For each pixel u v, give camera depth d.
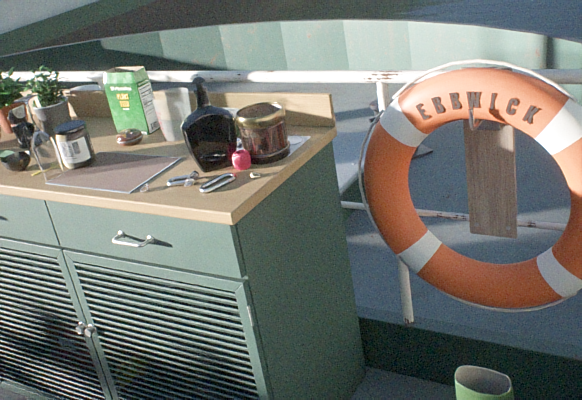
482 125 1.674
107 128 2.182
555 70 1.563
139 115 2.036
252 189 1.588
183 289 2.179
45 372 2.490
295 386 1.838
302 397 1.876
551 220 2.895
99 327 2.001
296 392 1.846
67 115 2.213
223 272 1.612
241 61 5.623
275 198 1.678
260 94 1.936
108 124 2.218
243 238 1.576
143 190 1.687
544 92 1.494
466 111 1.584
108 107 2.262
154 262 1.723
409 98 1.648
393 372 2.216
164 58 5.851
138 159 1.878
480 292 1.774
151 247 1.703
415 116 1.649
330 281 1.962
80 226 1.810
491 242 2.819
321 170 1.864
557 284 1.656
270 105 1.762
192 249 1.631
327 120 1.862
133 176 1.773
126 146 1.999
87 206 1.759
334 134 1.868
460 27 4.342
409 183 3.425
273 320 1.716
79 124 1.869
